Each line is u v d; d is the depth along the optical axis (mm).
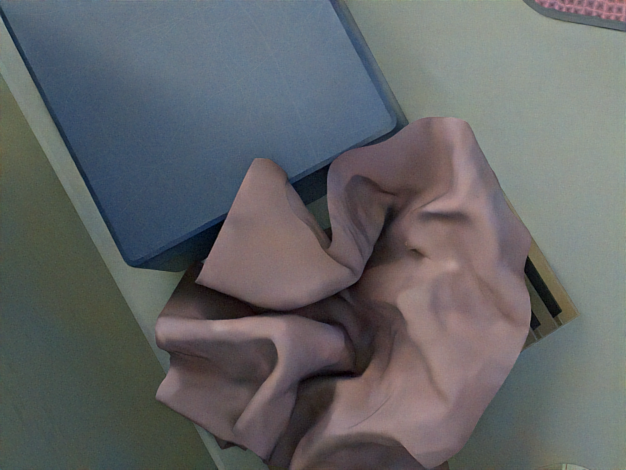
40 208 932
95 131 803
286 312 825
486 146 889
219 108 803
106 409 844
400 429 781
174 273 887
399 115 820
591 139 888
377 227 843
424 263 822
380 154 800
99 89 805
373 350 865
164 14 808
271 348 807
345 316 878
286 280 803
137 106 804
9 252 834
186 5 808
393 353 832
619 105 889
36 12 809
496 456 873
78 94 805
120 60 806
